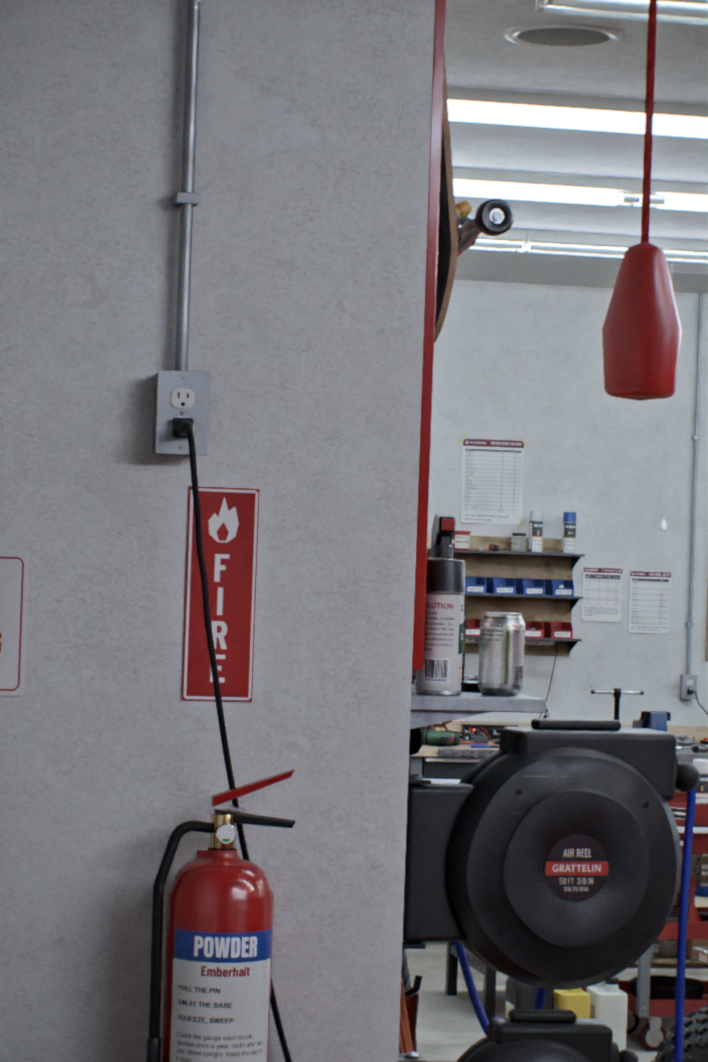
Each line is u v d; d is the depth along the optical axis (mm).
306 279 3793
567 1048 3997
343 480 3804
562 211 10068
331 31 3800
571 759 4054
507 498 12755
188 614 3757
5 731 3709
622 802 4069
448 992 10726
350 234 3806
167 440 3701
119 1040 3741
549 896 4029
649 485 12899
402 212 3821
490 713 12741
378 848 3815
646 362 1122
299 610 3792
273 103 3783
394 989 3820
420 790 4025
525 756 4049
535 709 3877
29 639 3715
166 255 3753
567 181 9115
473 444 12721
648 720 12127
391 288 3818
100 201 3734
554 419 12803
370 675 3812
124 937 3742
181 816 3758
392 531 3819
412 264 3824
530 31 6607
